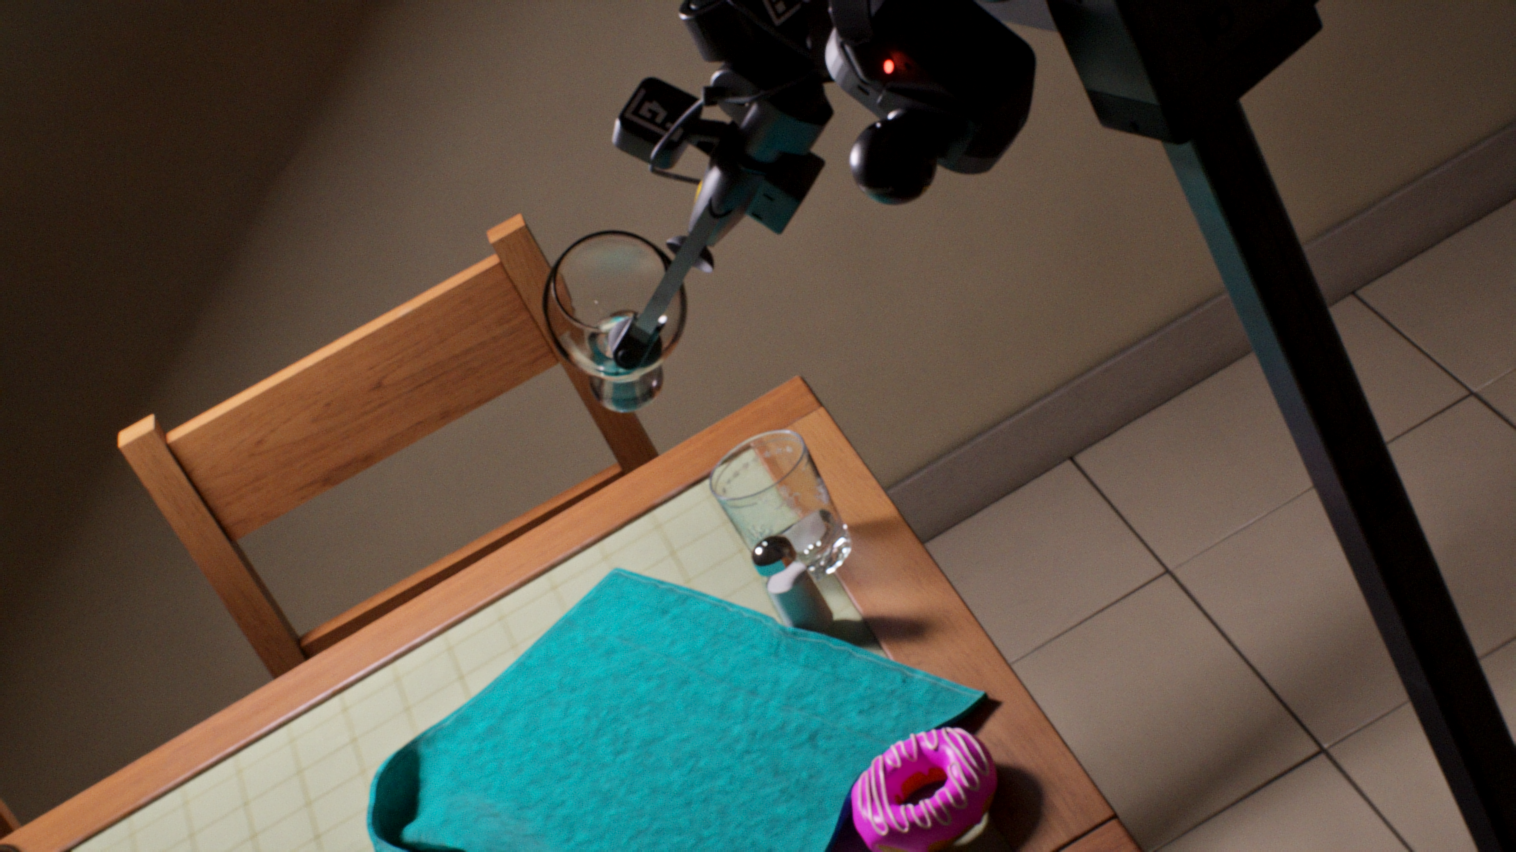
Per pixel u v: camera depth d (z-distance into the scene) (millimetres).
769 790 2121
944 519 3666
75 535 3369
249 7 3178
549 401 3465
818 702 2179
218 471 2655
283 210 3280
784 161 1999
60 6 3123
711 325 3483
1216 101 1593
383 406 2663
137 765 2545
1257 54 1601
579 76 3312
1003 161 3501
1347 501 1746
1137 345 3645
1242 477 3494
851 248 3493
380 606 2730
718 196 2009
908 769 2035
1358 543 1770
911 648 2188
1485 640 3086
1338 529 1778
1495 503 3254
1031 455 3663
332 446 2667
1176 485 3539
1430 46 3598
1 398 3279
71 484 3343
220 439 2645
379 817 2284
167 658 3463
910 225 3502
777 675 2229
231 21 3179
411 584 2731
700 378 3507
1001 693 2098
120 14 3144
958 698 2108
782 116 1937
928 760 2030
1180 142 1590
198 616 3452
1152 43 1561
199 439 2642
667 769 2196
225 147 3233
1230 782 3083
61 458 3327
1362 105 3605
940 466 3633
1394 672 3108
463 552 2735
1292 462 3475
